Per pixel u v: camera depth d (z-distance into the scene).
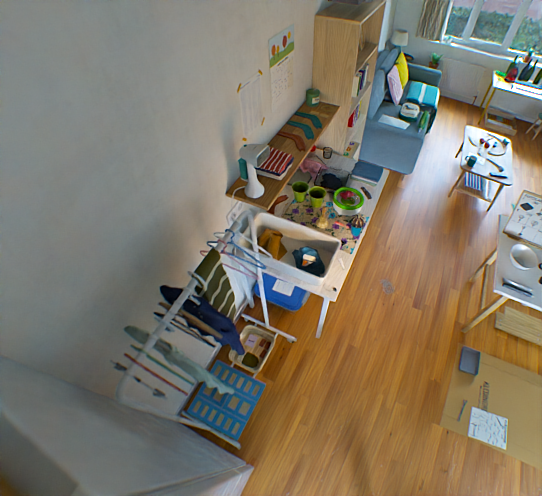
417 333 2.375
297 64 1.803
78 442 0.539
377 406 2.072
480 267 2.459
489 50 3.848
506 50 3.745
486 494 1.695
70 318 0.945
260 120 1.658
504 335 2.310
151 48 0.852
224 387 1.009
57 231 0.803
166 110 1.019
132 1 0.730
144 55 0.842
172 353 0.980
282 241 1.955
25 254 0.732
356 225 1.866
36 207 0.720
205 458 1.208
